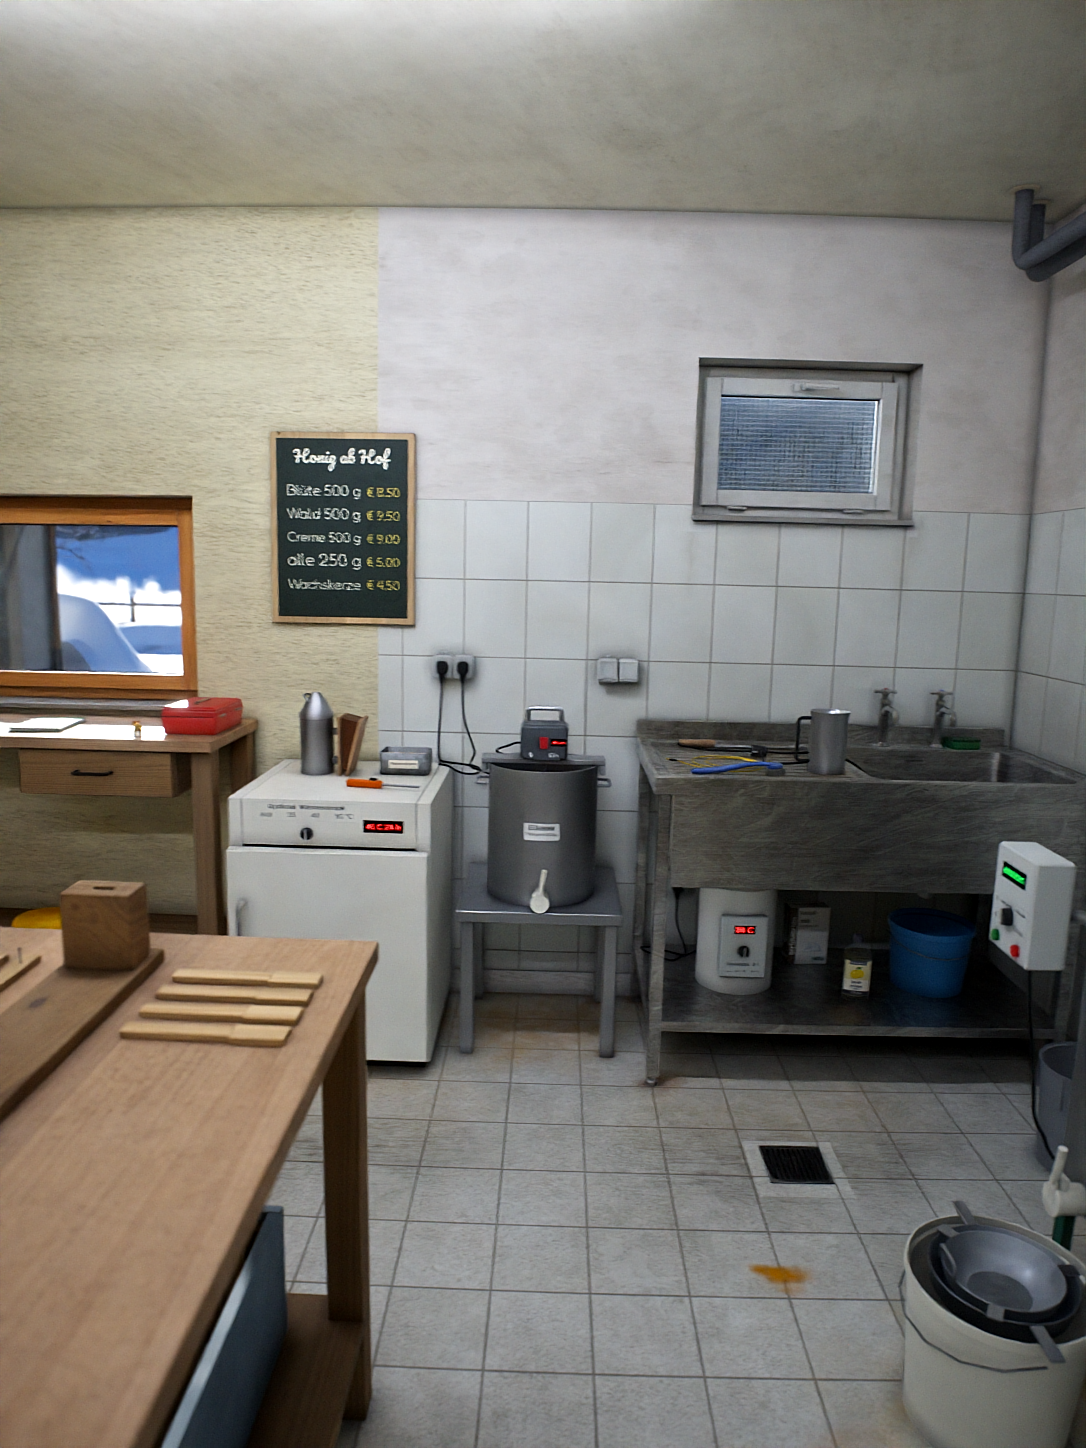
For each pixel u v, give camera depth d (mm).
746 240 2860
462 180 2658
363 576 3025
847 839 2515
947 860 2519
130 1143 943
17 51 1979
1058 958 1661
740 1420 1578
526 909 2743
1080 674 2666
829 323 2893
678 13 1824
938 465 2952
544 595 3042
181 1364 693
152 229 2889
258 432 2980
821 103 2161
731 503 3080
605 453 2969
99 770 2720
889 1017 2669
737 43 1924
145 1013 1211
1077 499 2697
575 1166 2285
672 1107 2553
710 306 2893
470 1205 2131
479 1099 2573
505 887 2795
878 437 3045
